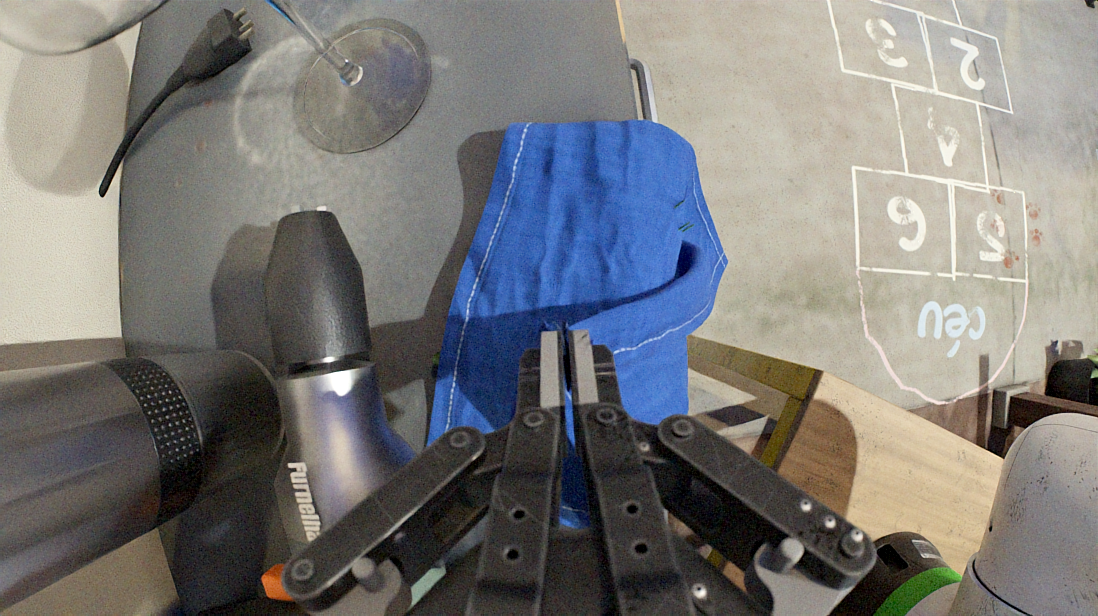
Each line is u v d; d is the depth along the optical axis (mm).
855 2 1007
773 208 1060
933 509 364
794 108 1044
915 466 366
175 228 218
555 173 185
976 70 968
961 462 360
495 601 68
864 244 1037
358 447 160
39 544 73
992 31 950
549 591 77
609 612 72
